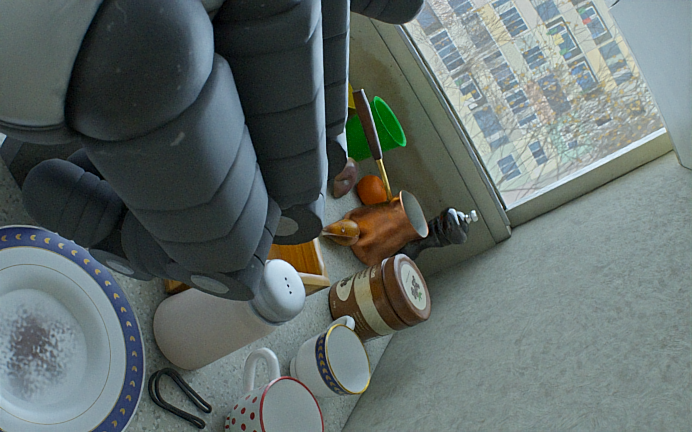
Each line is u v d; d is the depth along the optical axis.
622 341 0.300
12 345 0.190
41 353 0.206
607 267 0.425
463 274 0.678
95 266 0.252
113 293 0.256
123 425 0.219
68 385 0.212
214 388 0.312
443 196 0.728
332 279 0.523
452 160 0.714
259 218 0.080
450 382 0.400
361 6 0.148
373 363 0.516
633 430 0.214
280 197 0.100
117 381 0.232
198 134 0.051
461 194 0.716
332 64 0.102
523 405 0.306
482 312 0.510
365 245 0.588
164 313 0.284
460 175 0.717
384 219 0.581
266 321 0.255
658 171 0.577
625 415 0.230
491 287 0.566
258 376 0.356
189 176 0.053
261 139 0.082
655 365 0.251
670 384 0.226
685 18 0.307
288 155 0.087
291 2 0.061
